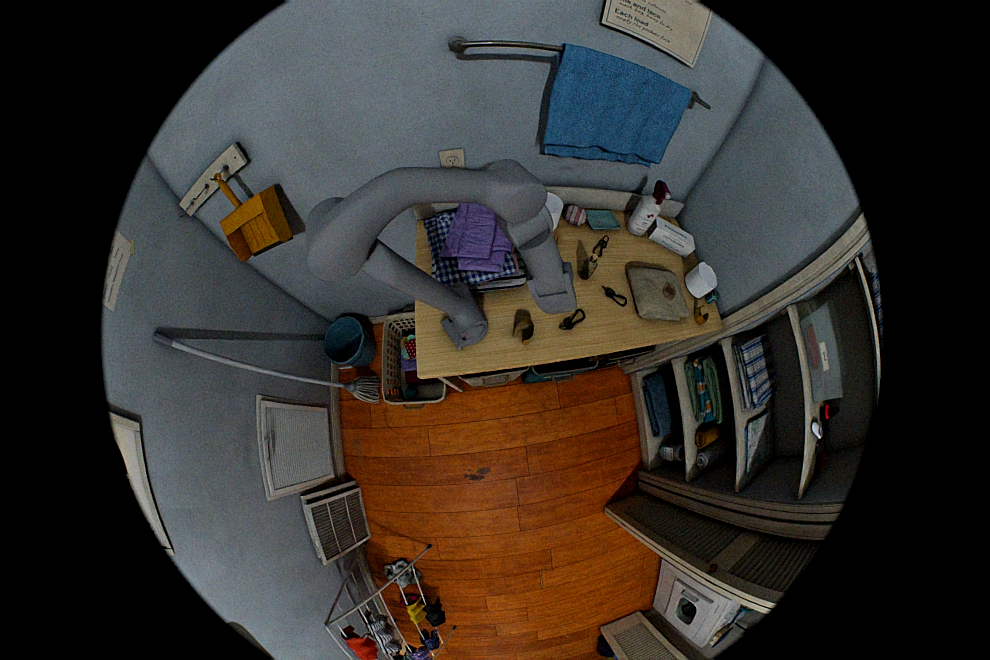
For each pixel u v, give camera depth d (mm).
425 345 622
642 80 243
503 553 1133
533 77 345
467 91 378
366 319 1514
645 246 736
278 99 206
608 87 283
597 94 306
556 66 308
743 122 236
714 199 558
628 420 1399
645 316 643
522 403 1444
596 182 698
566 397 1454
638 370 1344
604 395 1454
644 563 1022
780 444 461
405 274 304
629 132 398
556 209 660
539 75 339
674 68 209
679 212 780
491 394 1461
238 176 333
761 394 532
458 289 519
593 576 1031
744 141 285
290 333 1030
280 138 318
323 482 1022
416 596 959
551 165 632
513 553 1133
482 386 1475
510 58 293
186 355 343
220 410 480
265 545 408
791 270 298
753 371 555
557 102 344
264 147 311
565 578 1044
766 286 422
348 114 354
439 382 1453
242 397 623
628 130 394
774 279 380
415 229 845
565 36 218
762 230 382
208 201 317
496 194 244
